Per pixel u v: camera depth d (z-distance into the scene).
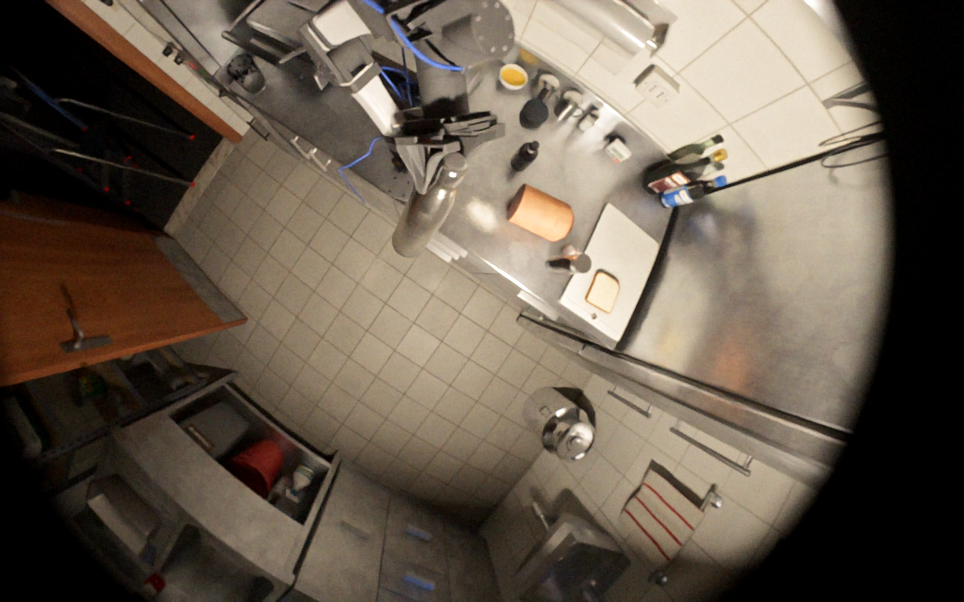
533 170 0.761
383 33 0.252
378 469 1.421
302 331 1.526
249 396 1.448
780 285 0.339
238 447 1.217
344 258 1.596
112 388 0.924
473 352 1.551
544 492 1.207
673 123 0.598
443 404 1.499
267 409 1.443
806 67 0.257
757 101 0.381
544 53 0.700
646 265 0.725
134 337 0.737
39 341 0.411
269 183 1.640
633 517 0.681
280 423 1.435
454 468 1.440
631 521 0.675
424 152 0.324
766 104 0.369
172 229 1.569
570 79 0.705
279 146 1.519
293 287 1.559
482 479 1.432
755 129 0.427
